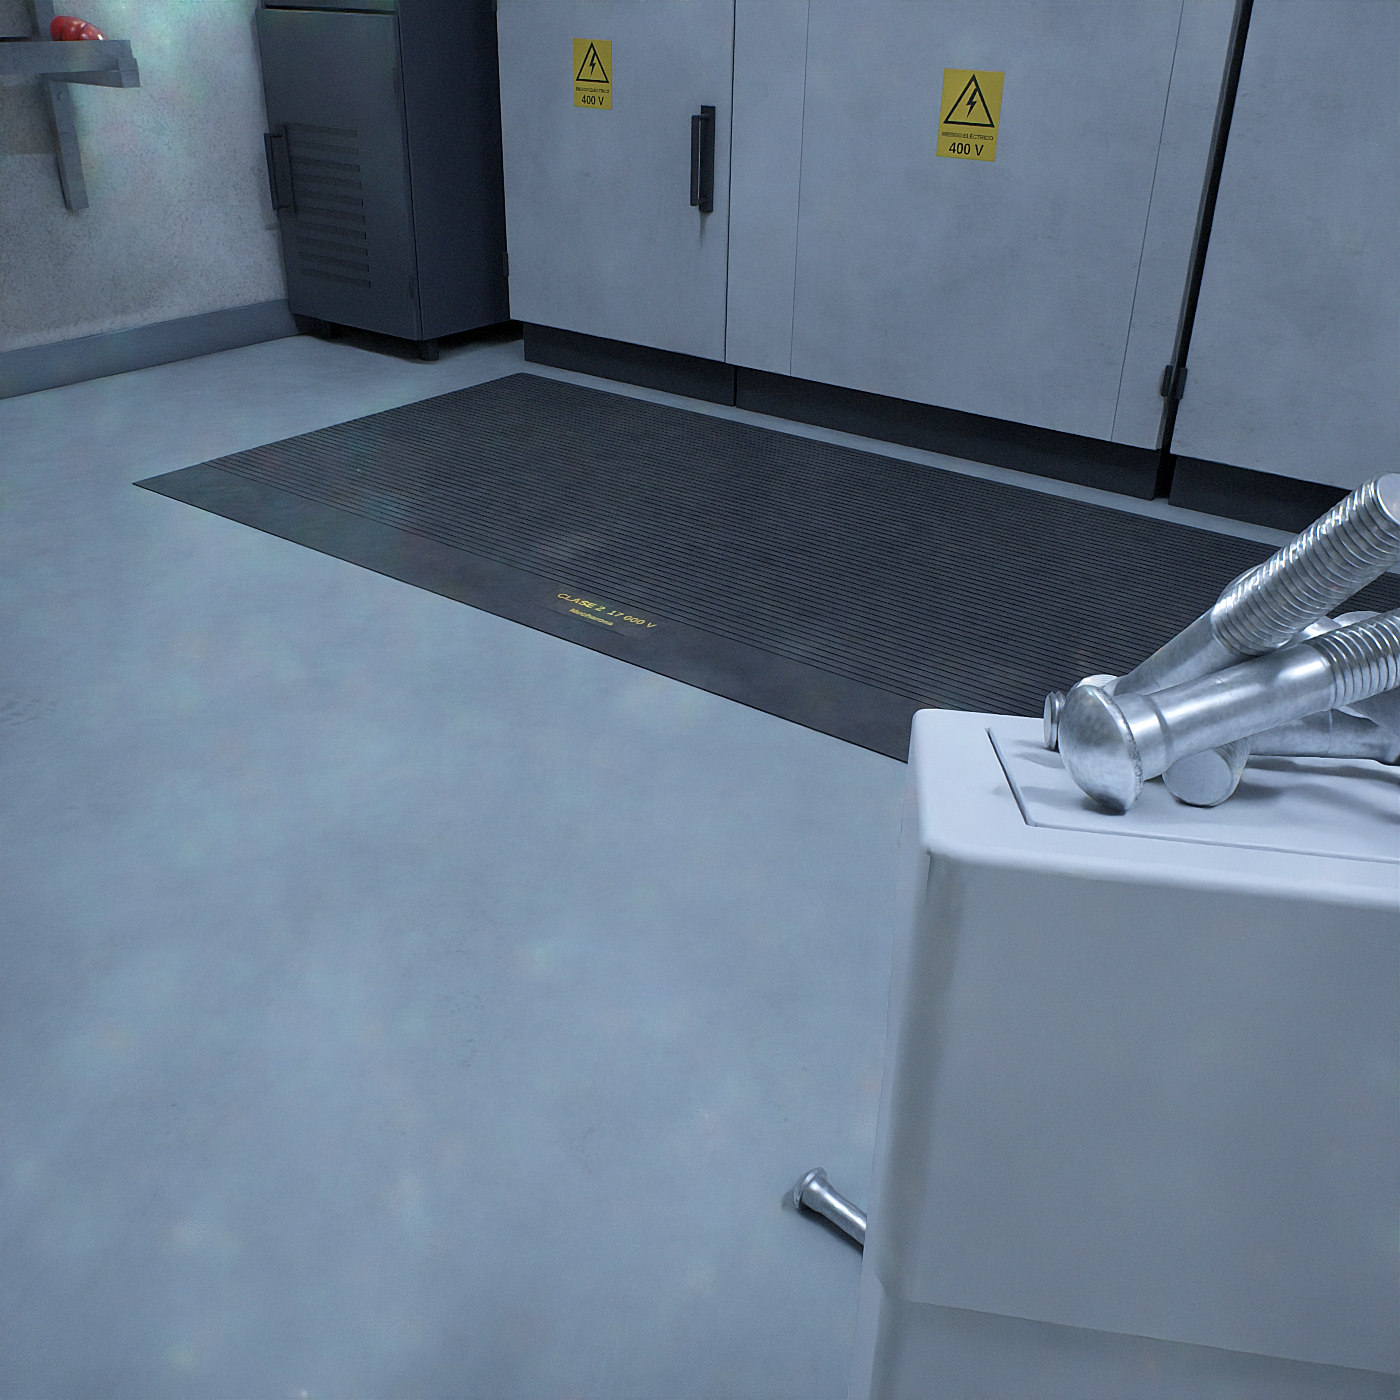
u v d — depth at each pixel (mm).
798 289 2622
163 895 1332
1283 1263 346
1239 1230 343
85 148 2809
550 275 2979
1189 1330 362
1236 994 311
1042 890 307
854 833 1453
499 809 1480
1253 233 2106
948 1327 382
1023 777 396
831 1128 1081
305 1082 1114
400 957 1256
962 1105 339
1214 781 364
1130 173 2181
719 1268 962
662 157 2696
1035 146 2255
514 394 2905
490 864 1389
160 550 2110
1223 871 301
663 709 1688
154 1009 1187
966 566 2107
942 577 2066
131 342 3003
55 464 2457
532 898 1340
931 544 2186
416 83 2851
